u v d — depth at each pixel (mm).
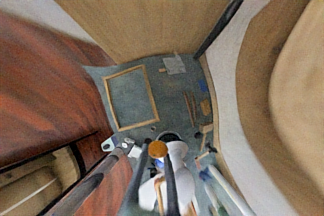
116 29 227
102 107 1045
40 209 804
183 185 150
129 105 354
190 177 156
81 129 1021
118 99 339
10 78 925
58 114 975
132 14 211
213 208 517
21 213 775
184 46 352
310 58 176
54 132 991
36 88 941
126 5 202
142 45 281
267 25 239
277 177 324
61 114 978
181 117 410
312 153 209
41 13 930
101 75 308
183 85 398
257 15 251
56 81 950
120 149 691
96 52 981
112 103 327
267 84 240
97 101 1021
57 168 835
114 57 302
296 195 320
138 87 355
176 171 167
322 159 208
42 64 935
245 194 496
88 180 474
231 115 342
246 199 511
